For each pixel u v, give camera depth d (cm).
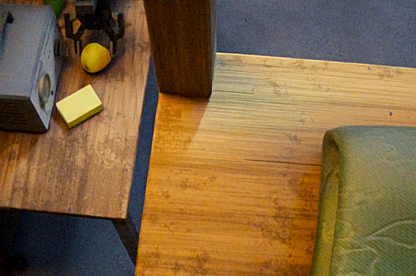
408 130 46.8
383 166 43.8
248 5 252.5
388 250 42.0
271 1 253.4
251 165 50.7
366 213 42.7
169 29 45.0
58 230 213.1
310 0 253.8
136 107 147.6
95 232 212.9
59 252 209.9
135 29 156.8
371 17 250.5
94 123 145.8
